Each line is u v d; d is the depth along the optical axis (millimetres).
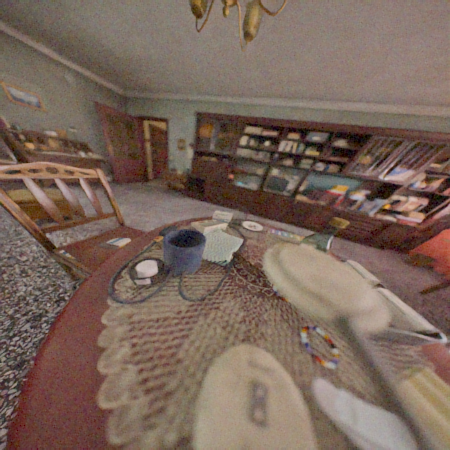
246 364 183
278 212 2576
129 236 786
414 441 53
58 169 573
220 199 2897
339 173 2064
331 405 168
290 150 2331
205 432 132
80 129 2561
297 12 954
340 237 2431
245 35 753
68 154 2203
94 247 651
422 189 1846
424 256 1928
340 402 166
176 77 1990
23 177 496
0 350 524
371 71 1294
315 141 1974
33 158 1993
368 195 2265
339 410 161
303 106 2002
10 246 988
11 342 549
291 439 136
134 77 2210
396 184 1928
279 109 2123
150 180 4439
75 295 248
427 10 822
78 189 2386
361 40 1050
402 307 277
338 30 1014
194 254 280
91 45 1670
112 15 1236
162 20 1193
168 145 3127
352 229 2255
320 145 2098
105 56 1826
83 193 2248
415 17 863
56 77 2080
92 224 1445
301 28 1048
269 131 2130
